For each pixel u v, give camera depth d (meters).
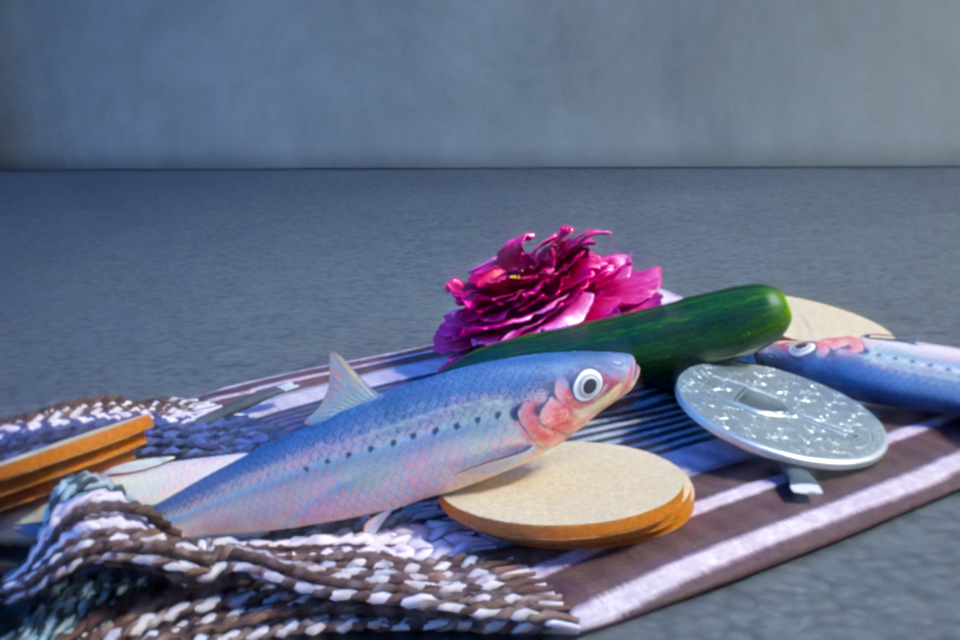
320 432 0.464
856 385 0.607
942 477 0.549
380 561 0.453
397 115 2.401
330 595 0.423
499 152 2.322
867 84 2.009
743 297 0.608
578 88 2.228
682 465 0.561
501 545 0.480
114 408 0.661
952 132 1.968
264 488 0.465
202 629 0.420
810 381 0.618
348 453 0.465
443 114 2.357
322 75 2.457
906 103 1.989
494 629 0.424
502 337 0.710
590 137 2.237
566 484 0.490
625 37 2.170
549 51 2.237
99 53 2.693
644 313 0.623
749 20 2.071
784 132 2.083
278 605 0.430
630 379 0.484
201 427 0.653
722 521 0.496
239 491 0.465
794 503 0.514
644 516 0.457
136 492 0.505
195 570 0.424
